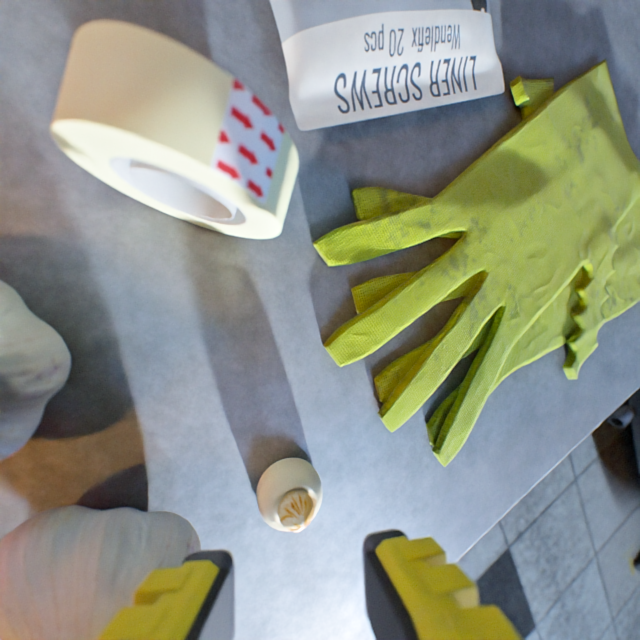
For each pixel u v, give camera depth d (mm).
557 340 188
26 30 88
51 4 90
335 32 104
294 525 110
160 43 56
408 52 117
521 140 160
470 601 64
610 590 2013
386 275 142
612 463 1901
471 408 159
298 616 139
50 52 91
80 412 101
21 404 71
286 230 122
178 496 115
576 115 171
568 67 176
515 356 175
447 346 149
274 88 115
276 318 123
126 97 56
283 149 74
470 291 157
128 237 102
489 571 1547
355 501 146
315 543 139
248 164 66
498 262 158
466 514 176
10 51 87
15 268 92
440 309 156
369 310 132
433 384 148
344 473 142
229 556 78
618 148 190
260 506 119
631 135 204
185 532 96
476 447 175
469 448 173
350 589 149
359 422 143
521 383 185
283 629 137
